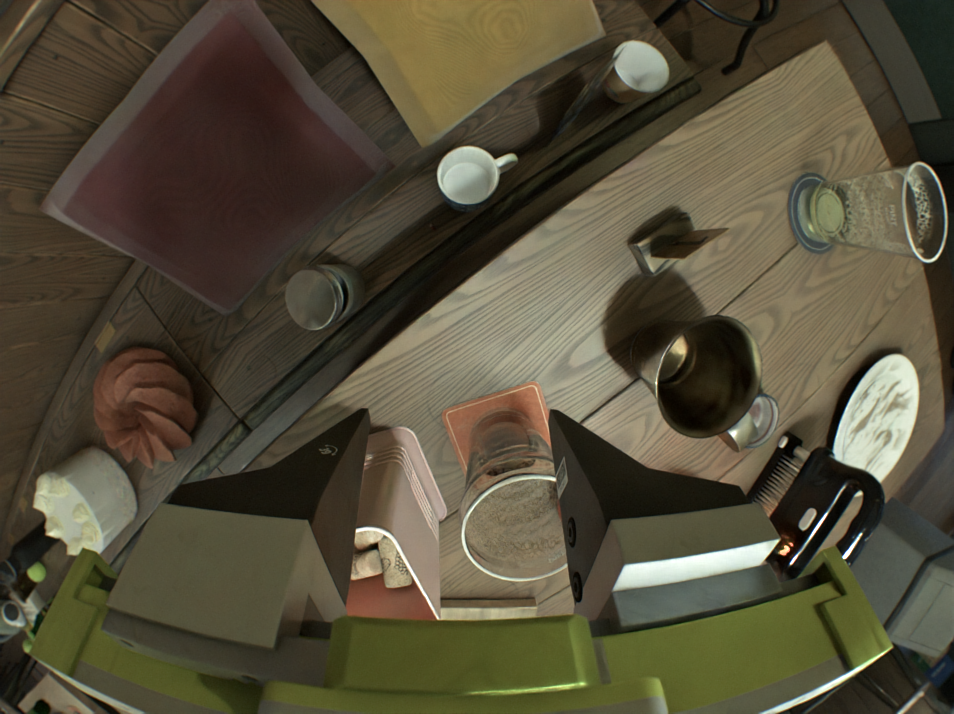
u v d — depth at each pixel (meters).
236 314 0.639
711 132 0.334
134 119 0.309
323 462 0.099
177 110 0.331
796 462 0.447
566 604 0.475
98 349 0.627
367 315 0.658
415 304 1.101
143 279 0.603
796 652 0.059
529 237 0.355
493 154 0.602
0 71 0.134
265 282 0.629
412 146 0.590
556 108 0.585
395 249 0.633
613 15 0.537
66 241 0.405
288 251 0.595
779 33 0.904
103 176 0.330
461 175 0.603
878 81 0.940
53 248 0.389
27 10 0.113
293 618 0.062
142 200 0.379
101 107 0.291
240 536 0.070
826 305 0.392
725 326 0.299
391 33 0.397
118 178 0.342
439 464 0.408
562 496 0.119
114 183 0.343
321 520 0.083
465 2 0.392
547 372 0.390
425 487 0.395
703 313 0.384
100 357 0.631
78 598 0.057
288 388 0.680
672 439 0.420
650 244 0.341
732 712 0.051
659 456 0.424
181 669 0.053
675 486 0.091
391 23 0.384
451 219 0.626
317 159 0.487
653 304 0.379
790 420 0.428
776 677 0.055
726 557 0.073
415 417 0.393
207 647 0.051
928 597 0.776
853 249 0.375
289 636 0.059
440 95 0.501
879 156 0.342
